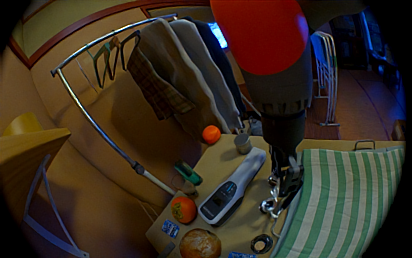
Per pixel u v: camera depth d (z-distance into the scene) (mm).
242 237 183
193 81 469
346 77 901
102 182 473
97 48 504
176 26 383
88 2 307
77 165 356
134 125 742
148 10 702
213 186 337
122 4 508
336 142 188
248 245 161
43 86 270
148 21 464
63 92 391
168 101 476
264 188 251
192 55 491
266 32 83
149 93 556
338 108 824
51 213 66
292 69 93
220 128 583
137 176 746
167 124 919
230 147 424
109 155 620
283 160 154
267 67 106
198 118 682
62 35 269
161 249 222
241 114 715
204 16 1210
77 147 473
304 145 260
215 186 334
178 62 434
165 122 907
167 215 321
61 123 396
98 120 574
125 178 684
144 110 789
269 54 96
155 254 228
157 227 293
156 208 707
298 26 66
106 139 391
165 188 573
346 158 136
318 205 130
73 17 279
